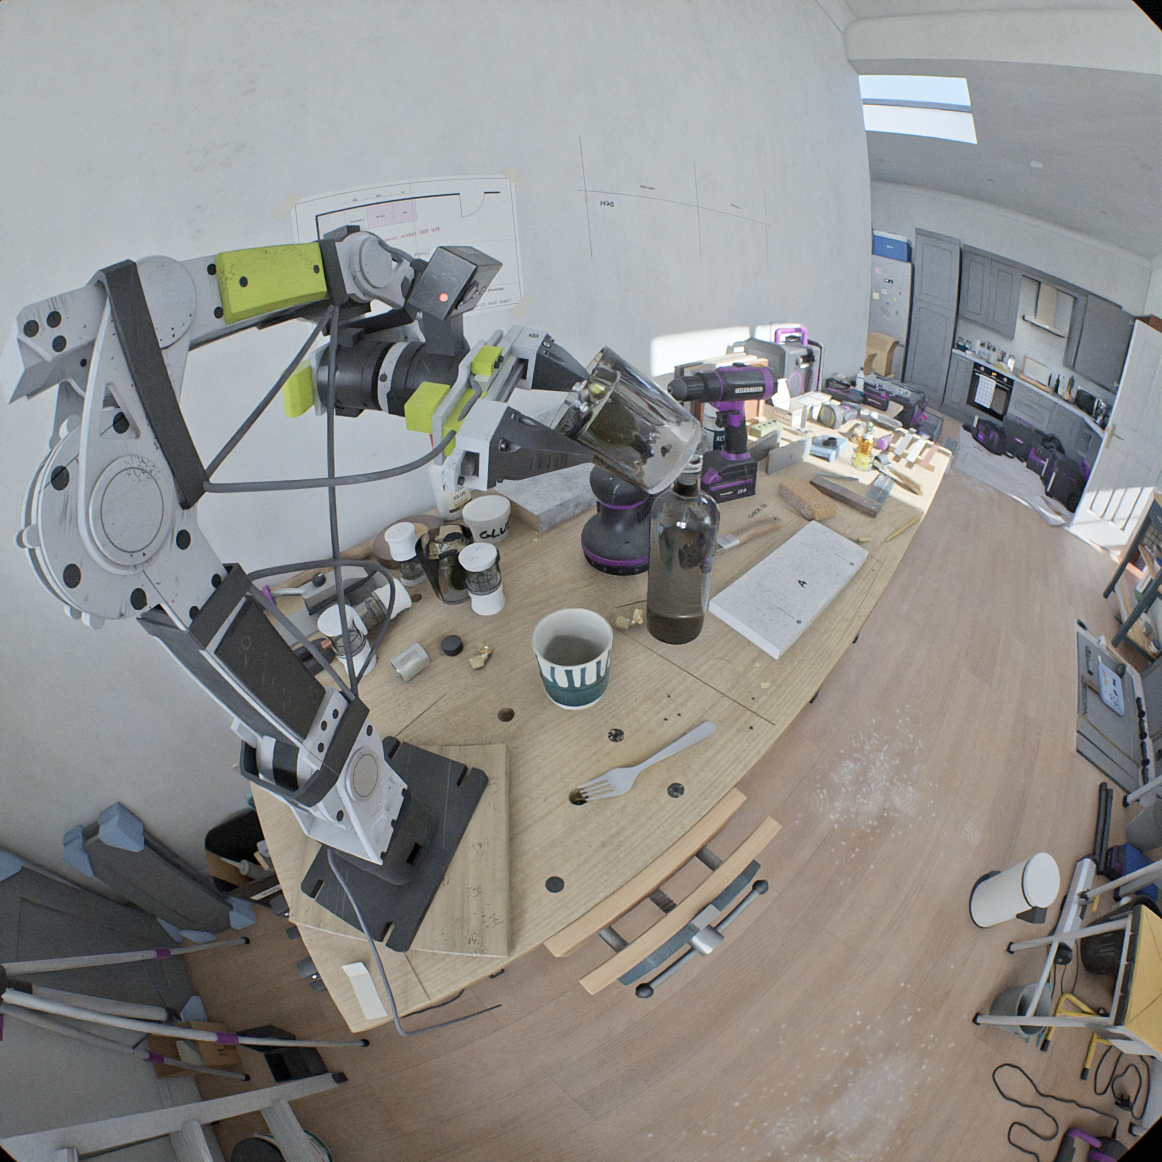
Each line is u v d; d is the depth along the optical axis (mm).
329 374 218
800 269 1238
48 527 66
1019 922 452
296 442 629
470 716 482
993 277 2306
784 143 847
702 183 807
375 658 551
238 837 802
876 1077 309
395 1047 562
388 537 619
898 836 890
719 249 969
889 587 1719
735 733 432
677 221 842
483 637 576
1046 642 1226
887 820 945
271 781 228
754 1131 297
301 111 289
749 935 796
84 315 60
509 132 511
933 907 659
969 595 1586
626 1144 331
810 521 716
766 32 487
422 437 783
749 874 329
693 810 373
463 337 291
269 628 188
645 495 591
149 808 626
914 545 1933
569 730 460
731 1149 267
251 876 772
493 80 412
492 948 267
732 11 405
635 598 609
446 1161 272
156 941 538
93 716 477
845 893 812
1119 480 1289
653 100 580
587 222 725
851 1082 328
